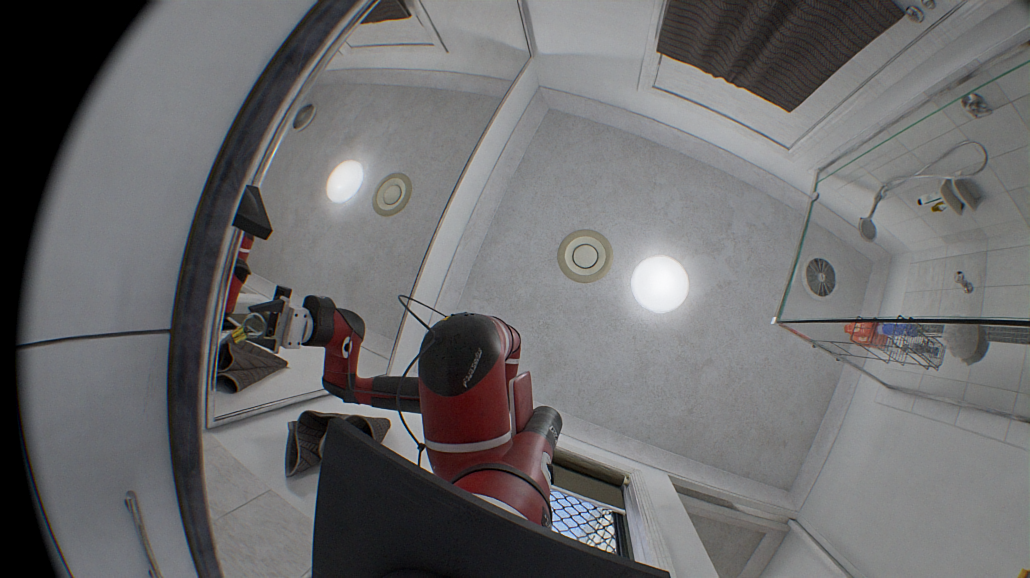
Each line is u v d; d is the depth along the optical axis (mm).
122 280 80
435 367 440
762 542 1957
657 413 1879
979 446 808
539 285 1812
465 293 1816
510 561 191
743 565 1986
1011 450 633
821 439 1876
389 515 189
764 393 1868
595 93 1548
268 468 570
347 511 189
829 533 1520
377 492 187
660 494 1479
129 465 100
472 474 355
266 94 134
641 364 1853
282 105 157
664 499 1437
